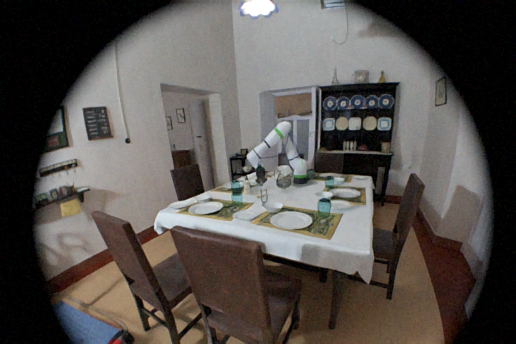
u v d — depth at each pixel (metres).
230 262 0.699
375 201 3.703
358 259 0.954
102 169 2.200
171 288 1.207
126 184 2.500
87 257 2.155
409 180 1.434
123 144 2.378
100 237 2.279
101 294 1.757
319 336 1.335
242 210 1.478
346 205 1.496
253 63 3.906
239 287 0.747
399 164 3.429
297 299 1.266
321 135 3.737
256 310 0.769
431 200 2.550
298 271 1.996
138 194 2.674
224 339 1.214
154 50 2.454
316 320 1.460
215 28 3.350
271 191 1.957
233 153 4.499
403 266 1.942
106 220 0.916
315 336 1.338
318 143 3.955
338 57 3.218
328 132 3.769
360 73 2.995
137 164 2.596
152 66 2.496
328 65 3.341
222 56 3.674
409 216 1.286
